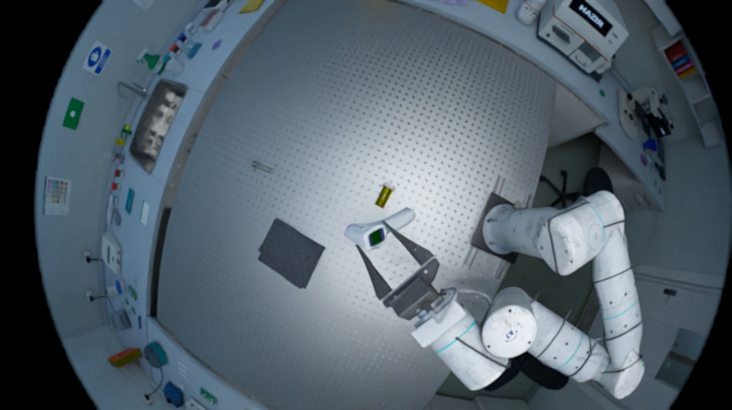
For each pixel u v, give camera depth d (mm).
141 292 790
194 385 774
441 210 806
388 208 806
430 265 481
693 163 574
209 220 803
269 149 813
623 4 396
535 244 477
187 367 777
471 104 819
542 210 501
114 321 648
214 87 894
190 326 786
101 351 483
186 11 754
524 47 834
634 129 919
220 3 786
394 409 778
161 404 644
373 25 832
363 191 808
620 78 940
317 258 785
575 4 502
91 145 530
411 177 810
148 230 802
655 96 603
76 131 354
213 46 833
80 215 530
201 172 810
